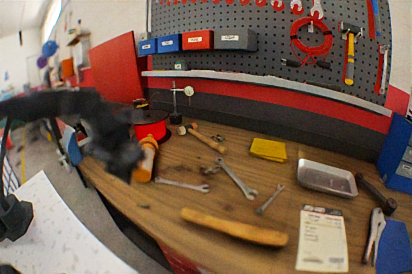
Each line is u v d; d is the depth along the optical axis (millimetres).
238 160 624
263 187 491
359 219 315
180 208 423
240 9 607
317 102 646
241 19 629
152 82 1118
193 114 1009
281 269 255
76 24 1450
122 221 1073
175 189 488
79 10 1306
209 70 768
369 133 538
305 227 342
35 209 331
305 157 629
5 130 232
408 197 289
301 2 459
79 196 1442
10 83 2712
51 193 422
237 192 477
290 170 559
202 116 981
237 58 728
